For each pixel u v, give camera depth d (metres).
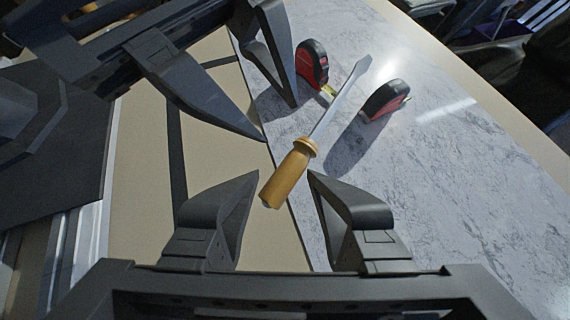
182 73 0.074
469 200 0.219
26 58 0.378
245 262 0.196
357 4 0.451
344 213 0.072
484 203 0.217
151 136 0.273
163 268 0.054
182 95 0.076
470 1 1.240
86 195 0.186
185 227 0.069
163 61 0.075
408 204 0.219
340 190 0.087
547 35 0.461
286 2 0.455
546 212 0.209
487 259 0.188
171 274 0.053
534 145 0.258
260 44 0.135
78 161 0.205
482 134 0.265
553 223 0.203
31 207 0.180
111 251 0.200
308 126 0.274
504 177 0.232
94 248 0.187
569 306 0.165
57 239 0.170
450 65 0.344
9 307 0.173
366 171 0.240
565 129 1.273
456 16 1.328
